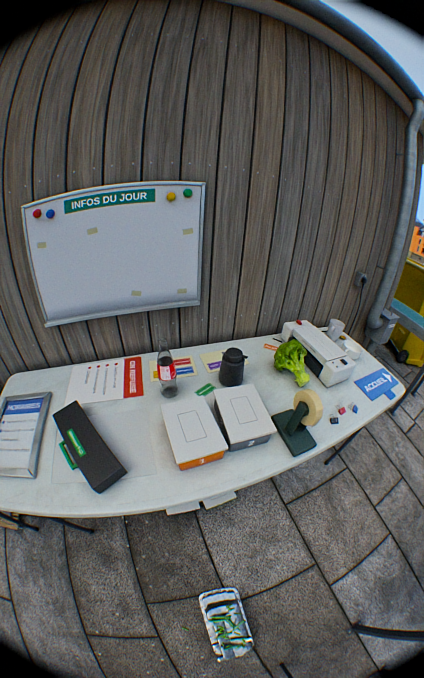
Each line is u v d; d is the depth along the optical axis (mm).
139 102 320
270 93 376
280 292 931
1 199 316
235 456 515
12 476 321
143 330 812
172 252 665
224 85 339
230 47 207
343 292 1078
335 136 521
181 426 503
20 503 276
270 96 385
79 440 446
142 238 603
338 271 973
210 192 591
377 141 538
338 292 1063
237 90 358
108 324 742
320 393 716
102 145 380
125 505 372
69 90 189
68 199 434
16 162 271
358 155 591
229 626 326
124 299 700
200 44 185
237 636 273
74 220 481
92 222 510
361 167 635
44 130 253
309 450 528
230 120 438
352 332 1360
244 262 788
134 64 202
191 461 451
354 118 454
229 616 363
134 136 397
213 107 394
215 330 933
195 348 894
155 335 844
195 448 456
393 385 746
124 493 397
